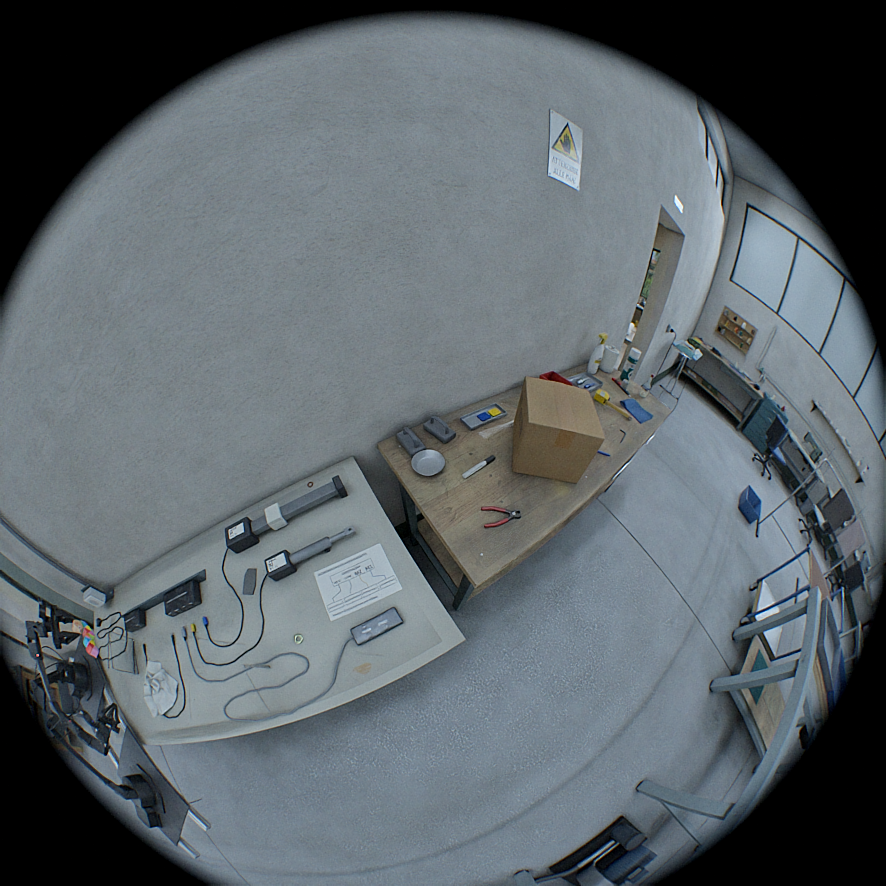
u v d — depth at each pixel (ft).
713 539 4.681
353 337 2.016
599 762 2.151
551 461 2.503
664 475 6.196
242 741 2.385
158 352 1.068
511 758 2.577
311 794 1.935
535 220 1.803
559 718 2.957
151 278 0.694
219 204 0.656
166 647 1.427
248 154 0.468
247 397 1.813
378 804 1.980
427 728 3.056
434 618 1.921
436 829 1.608
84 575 1.173
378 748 2.778
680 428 7.677
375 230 1.397
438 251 1.762
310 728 2.890
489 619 4.277
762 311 4.136
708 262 4.492
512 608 4.378
